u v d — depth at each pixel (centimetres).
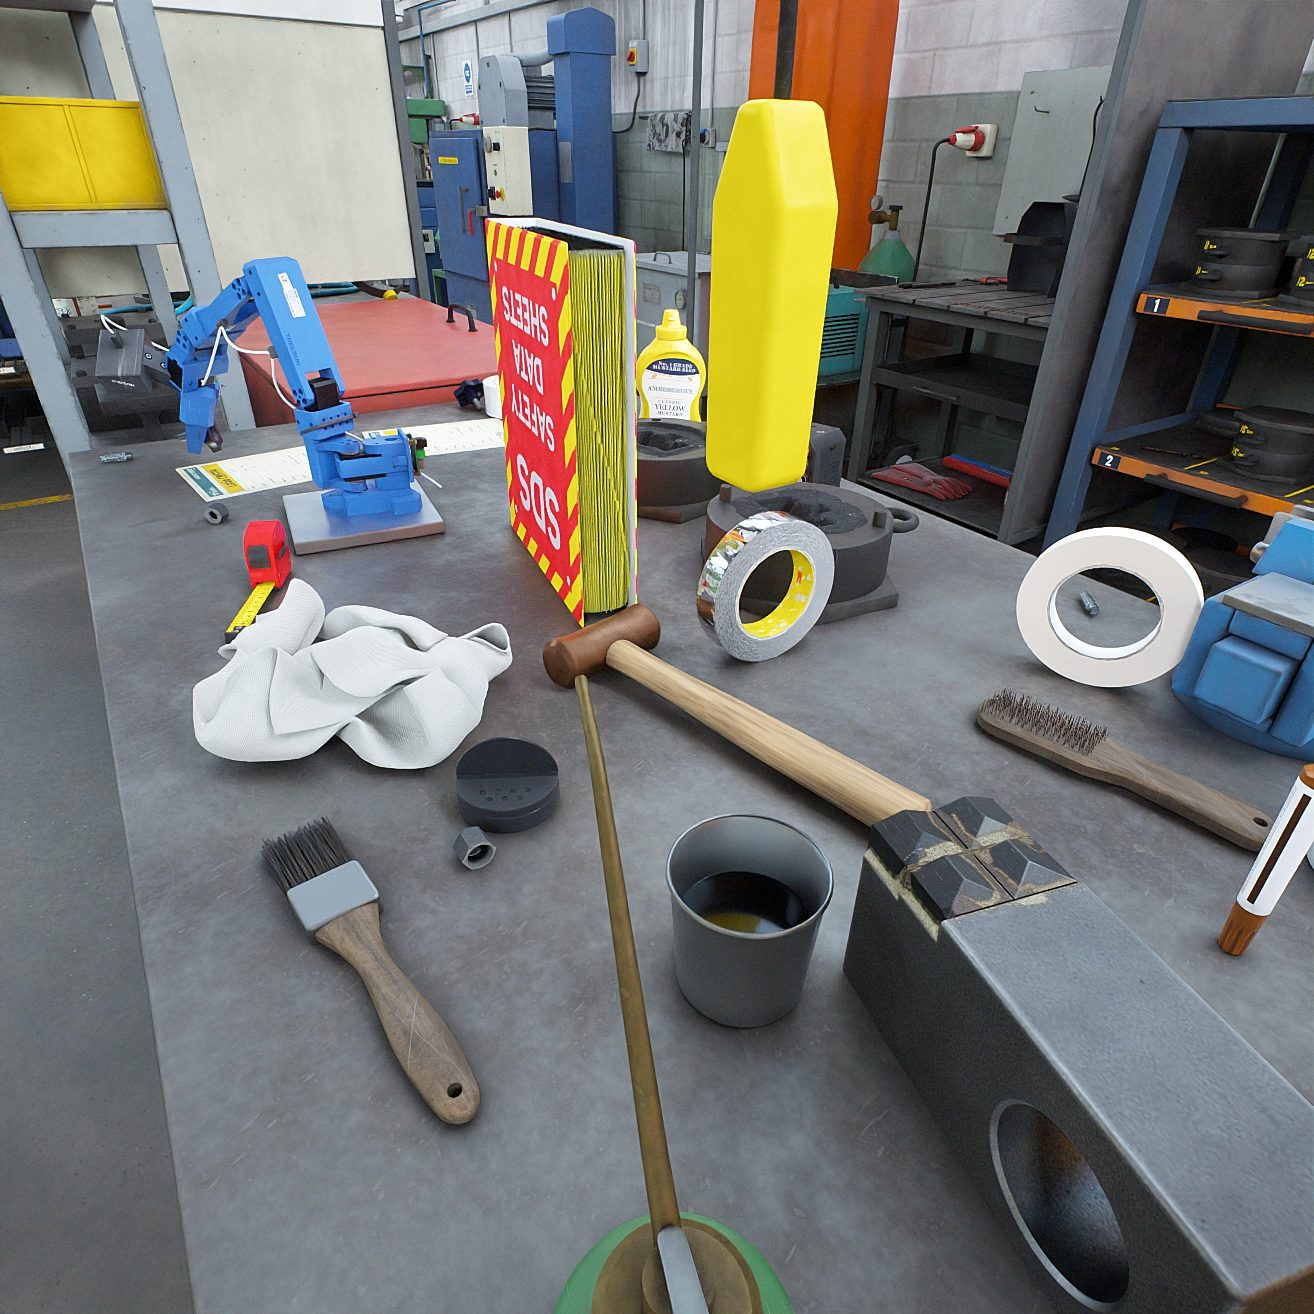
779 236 46.6
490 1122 36.5
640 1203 33.7
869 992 40.7
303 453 116.1
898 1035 38.6
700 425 105.8
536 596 79.8
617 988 42.4
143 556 86.6
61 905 159.5
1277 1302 23.8
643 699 64.9
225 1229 32.8
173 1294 105.7
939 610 78.2
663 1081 38.2
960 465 327.9
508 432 86.4
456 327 182.0
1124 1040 29.2
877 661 70.2
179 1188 34.1
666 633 73.9
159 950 44.1
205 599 78.5
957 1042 33.9
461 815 53.3
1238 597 57.1
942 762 58.5
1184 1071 28.2
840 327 320.8
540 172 477.6
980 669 69.3
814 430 96.2
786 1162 35.2
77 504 98.9
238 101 182.6
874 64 326.6
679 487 95.6
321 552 88.0
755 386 51.4
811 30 306.3
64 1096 127.5
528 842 51.3
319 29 184.7
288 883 47.1
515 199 451.6
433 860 49.9
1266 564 62.1
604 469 68.5
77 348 162.9
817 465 94.2
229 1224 32.9
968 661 70.4
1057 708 60.3
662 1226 23.4
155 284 182.6
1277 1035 40.6
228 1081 37.9
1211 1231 24.0
